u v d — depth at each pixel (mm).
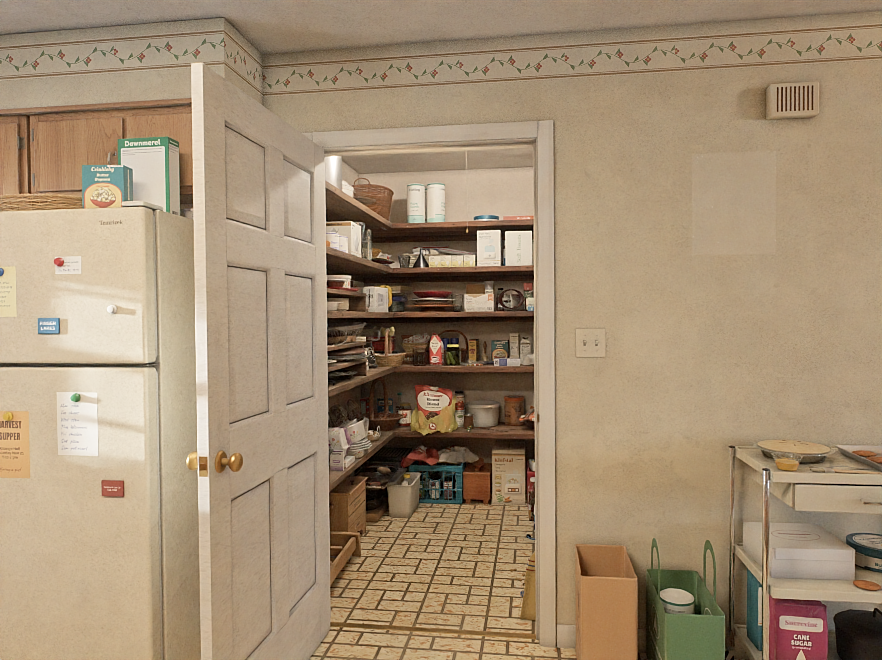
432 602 2902
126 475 1949
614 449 2463
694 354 2413
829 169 2332
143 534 1946
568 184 2465
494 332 4727
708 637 2050
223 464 1770
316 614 2482
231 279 1858
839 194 2329
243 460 1911
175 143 2240
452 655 2447
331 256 3132
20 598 2010
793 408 2368
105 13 2267
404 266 4374
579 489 2485
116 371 1947
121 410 1947
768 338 2375
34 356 1985
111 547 1962
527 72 2477
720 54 2376
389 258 4470
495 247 4263
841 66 2319
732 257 2386
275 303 2134
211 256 1739
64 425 1975
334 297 3749
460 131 2506
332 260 3353
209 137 1732
